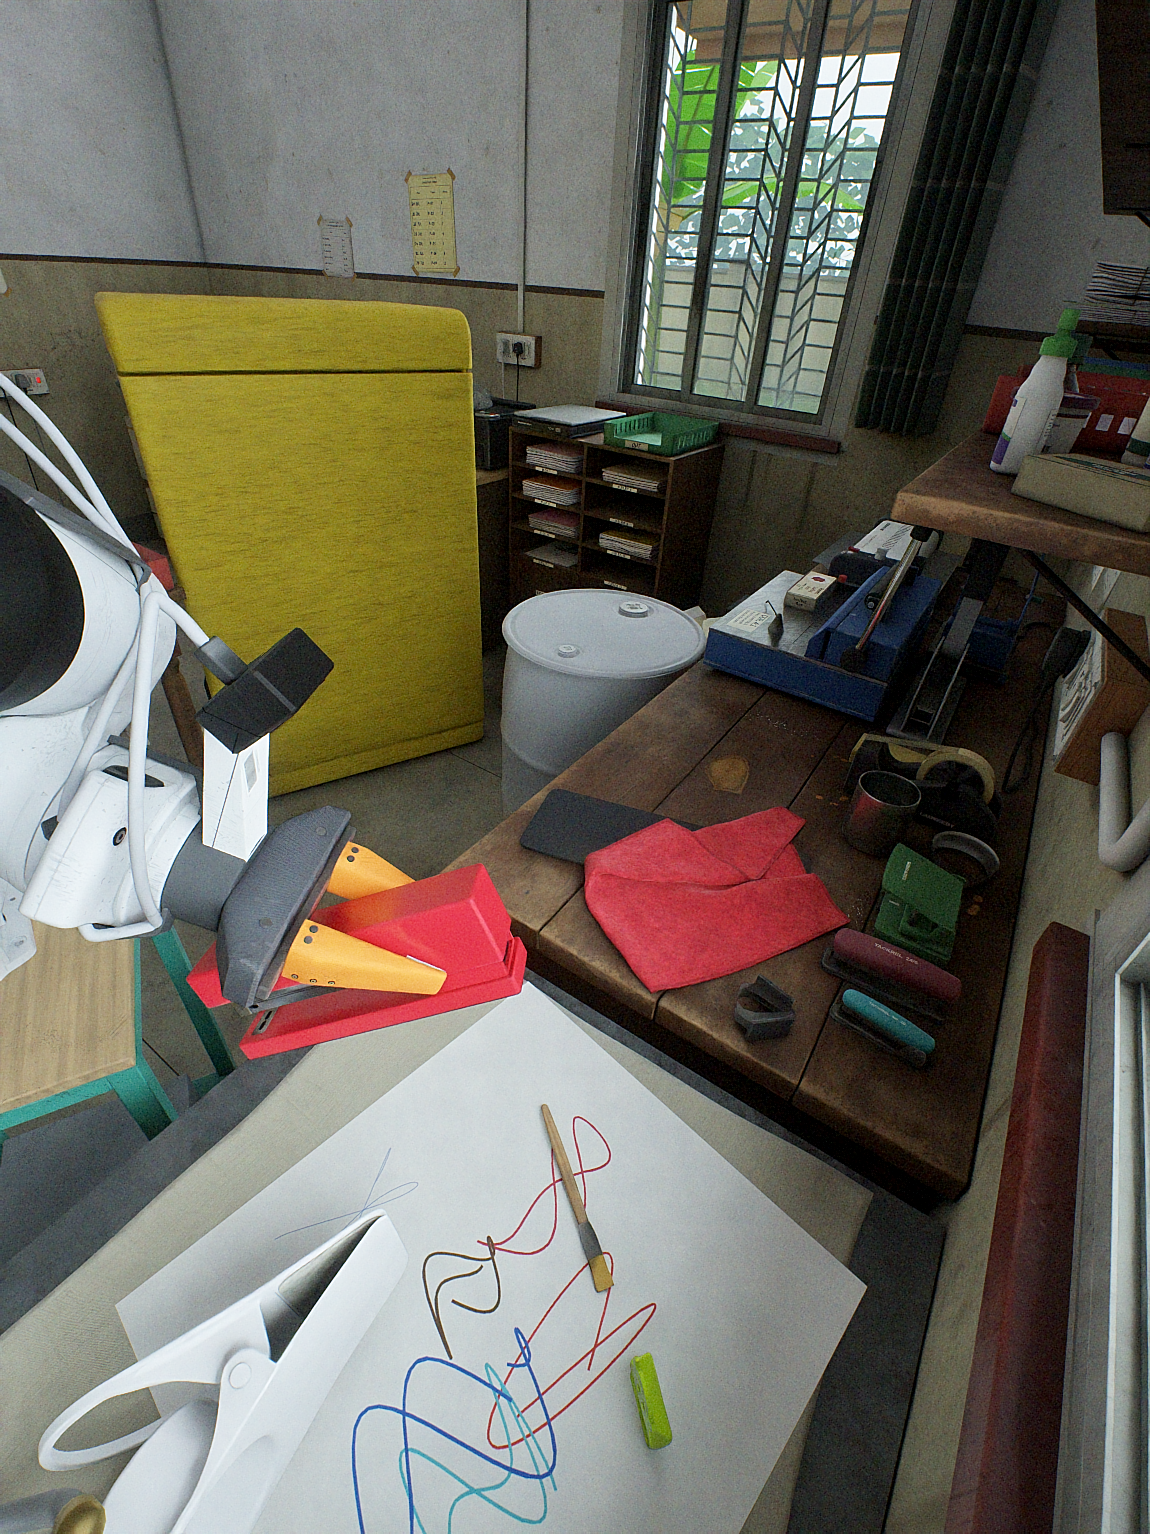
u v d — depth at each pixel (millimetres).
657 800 937
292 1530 396
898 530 1742
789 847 865
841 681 1119
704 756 1034
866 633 1039
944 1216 582
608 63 2151
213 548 1649
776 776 1001
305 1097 612
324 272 3177
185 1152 567
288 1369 387
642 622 1590
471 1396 453
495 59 2331
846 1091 609
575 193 2396
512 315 2750
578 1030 686
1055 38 1602
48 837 295
